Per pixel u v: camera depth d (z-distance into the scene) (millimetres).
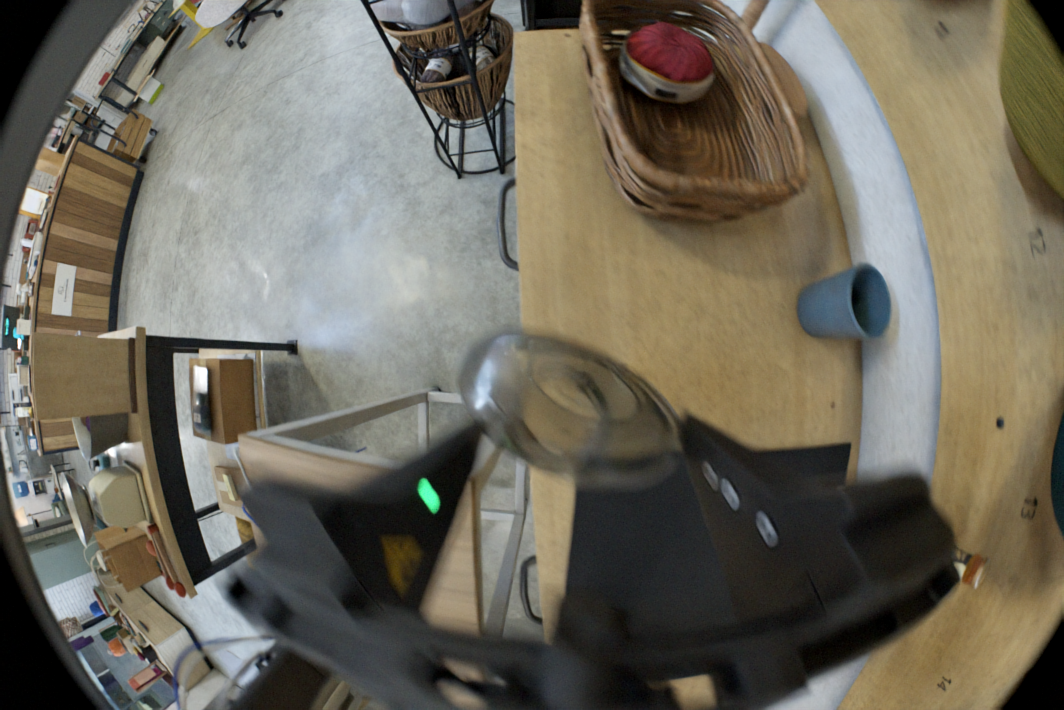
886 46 135
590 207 313
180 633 945
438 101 804
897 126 169
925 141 143
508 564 707
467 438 108
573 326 307
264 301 1197
